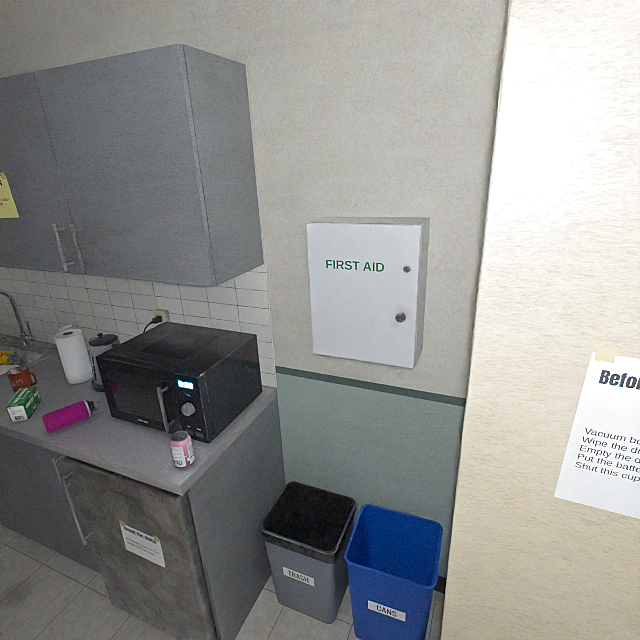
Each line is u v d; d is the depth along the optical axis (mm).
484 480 749
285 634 1688
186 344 1553
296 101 1309
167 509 1327
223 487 1474
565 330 603
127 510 1434
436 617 1724
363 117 1246
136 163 1240
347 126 1274
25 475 1760
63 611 1816
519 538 763
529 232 577
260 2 1247
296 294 1569
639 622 726
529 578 786
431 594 1410
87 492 1505
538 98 519
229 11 1293
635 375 587
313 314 1392
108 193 1328
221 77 1218
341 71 1225
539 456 690
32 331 2367
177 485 1255
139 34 1444
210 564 1452
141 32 1438
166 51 1071
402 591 1438
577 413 639
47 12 1564
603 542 699
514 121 538
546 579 772
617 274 552
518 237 584
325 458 1813
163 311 1839
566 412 645
